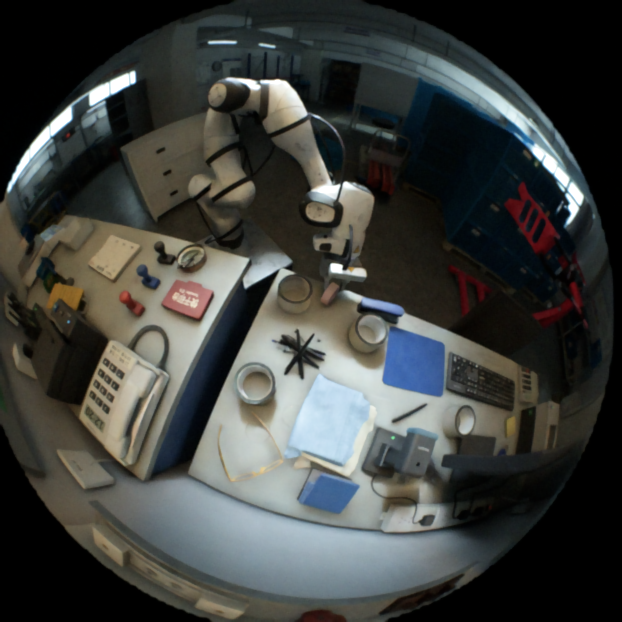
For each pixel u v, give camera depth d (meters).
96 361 0.339
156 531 0.146
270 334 0.603
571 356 1.309
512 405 0.510
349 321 0.642
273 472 0.437
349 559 0.215
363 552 0.244
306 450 0.437
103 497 0.136
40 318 0.315
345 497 0.364
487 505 0.314
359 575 0.155
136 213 1.913
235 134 0.464
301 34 2.177
